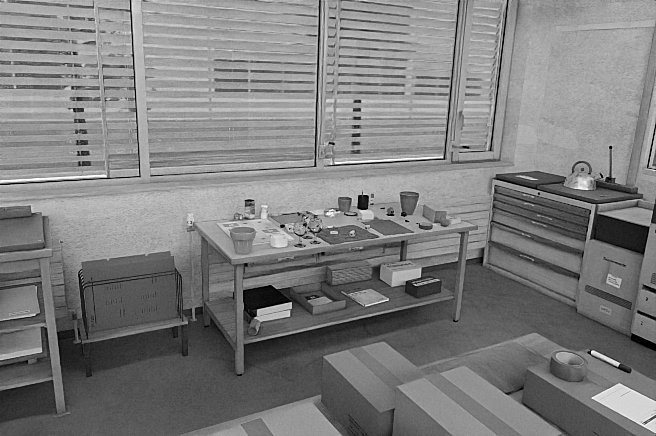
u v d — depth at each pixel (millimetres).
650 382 1593
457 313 3872
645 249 3512
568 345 3609
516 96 4961
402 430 1295
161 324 3186
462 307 4153
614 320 3853
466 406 1229
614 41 4383
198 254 3755
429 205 3843
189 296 3801
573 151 4823
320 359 3321
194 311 3760
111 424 2642
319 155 4200
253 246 3081
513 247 4750
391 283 3989
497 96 5009
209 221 3556
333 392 1562
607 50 4445
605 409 1453
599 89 4542
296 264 3133
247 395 2923
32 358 2735
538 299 4357
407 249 4552
